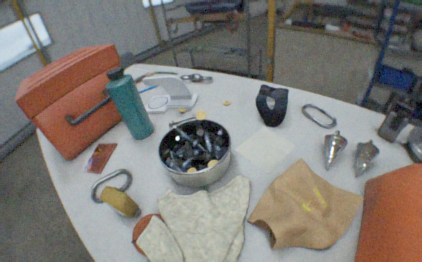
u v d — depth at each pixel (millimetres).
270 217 256
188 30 5226
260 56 2341
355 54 1297
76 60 402
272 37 1884
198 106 577
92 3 2624
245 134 455
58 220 1186
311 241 225
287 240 227
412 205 161
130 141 490
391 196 199
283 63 1828
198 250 225
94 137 501
